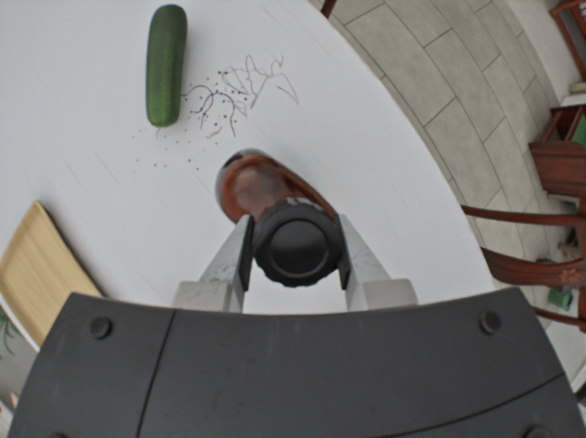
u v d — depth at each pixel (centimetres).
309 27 27.0
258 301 31.1
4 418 40.6
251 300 31.0
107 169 26.7
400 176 30.9
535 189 119.4
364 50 97.0
